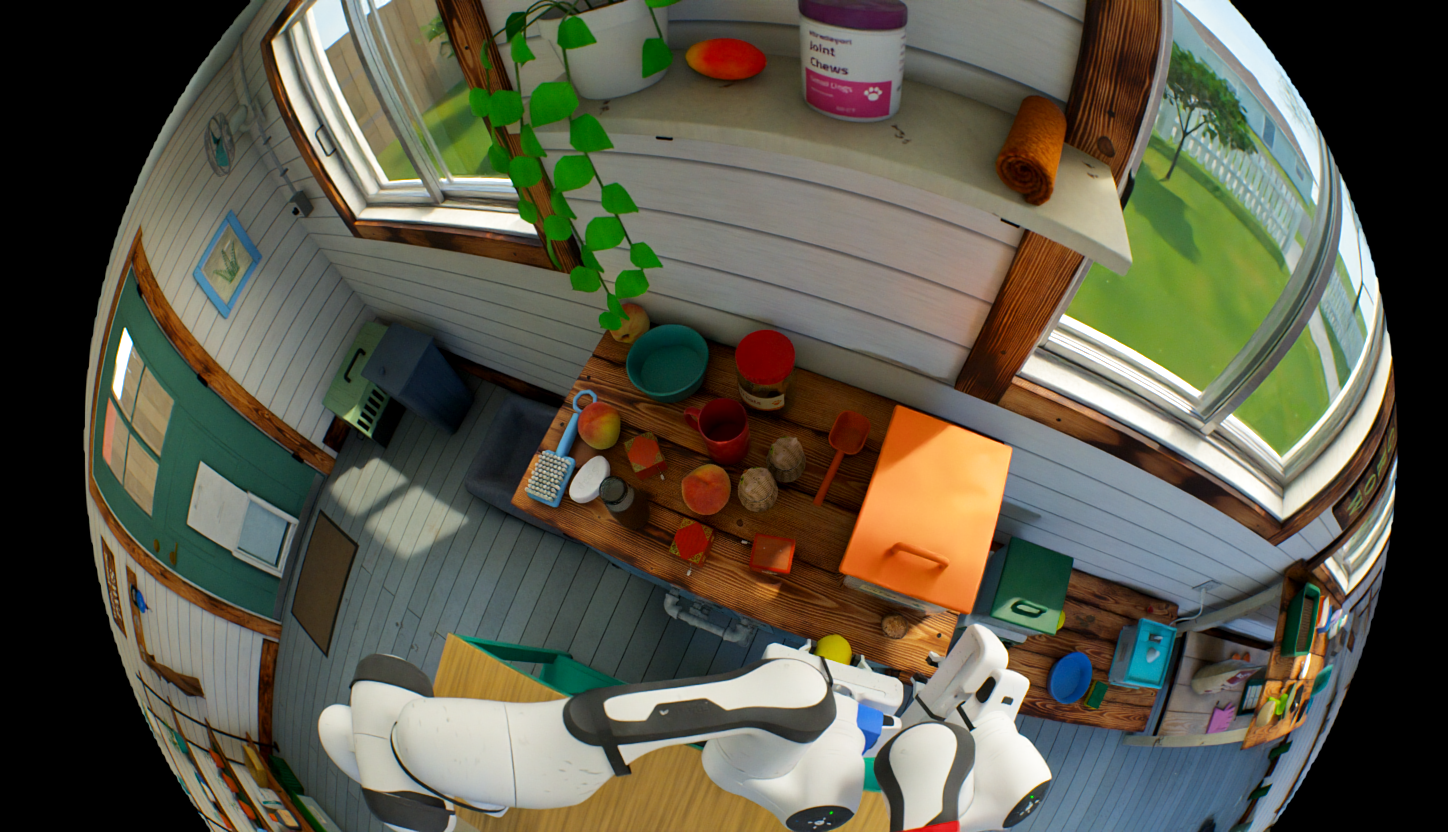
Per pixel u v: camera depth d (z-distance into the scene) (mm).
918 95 381
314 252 1463
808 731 419
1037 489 1012
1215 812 696
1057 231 313
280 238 1223
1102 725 1062
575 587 1670
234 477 1282
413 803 288
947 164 333
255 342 1281
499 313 1365
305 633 1614
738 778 449
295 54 426
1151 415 673
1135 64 211
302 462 1745
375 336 1850
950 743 384
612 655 1571
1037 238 482
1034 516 1128
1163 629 1051
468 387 2035
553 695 894
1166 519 835
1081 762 1221
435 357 1673
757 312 902
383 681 372
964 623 1122
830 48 298
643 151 640
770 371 846
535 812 783
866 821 748
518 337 1473
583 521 920
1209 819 694
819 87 341
